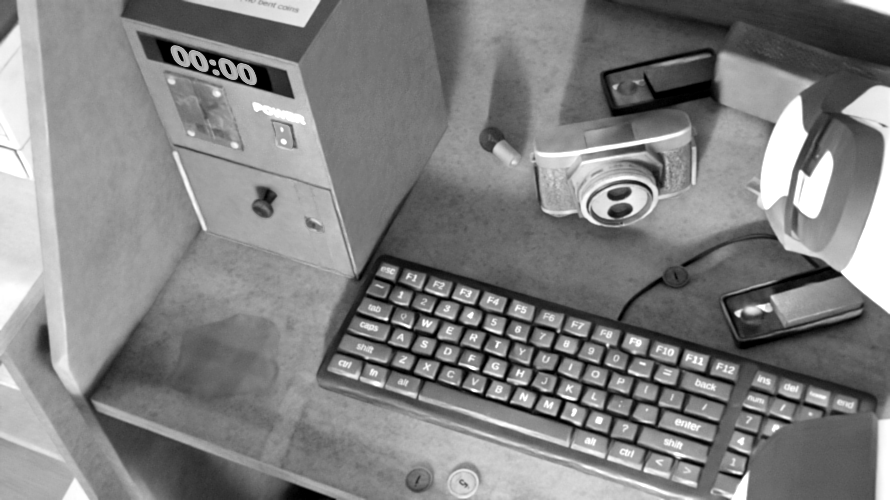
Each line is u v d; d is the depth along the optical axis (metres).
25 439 1.579
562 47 1.547
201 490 1.612
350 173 1.327
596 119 1.486
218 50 1.219
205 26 1.224
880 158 0.657
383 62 1.327
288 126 1.257
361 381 1.328
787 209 0.757
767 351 1.313
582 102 1.501
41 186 1.238
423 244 1.423
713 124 1.465
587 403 1.280
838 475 0.467
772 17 1.496
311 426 1.324
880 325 1.314
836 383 1.266
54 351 1.322
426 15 1.383
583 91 1.509
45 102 1.195
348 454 1.303
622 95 1.485
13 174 1.469
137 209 1.355
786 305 1.307
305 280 1.415
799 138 0.808
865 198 0.655
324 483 1.290
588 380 1.291
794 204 0.772
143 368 1.380
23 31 1.170
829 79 0.841
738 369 1.277
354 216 1.359
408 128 1.414
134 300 1.391
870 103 0.822
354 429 1.317
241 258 1.439
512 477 1.272
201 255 1.447
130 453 1.458
